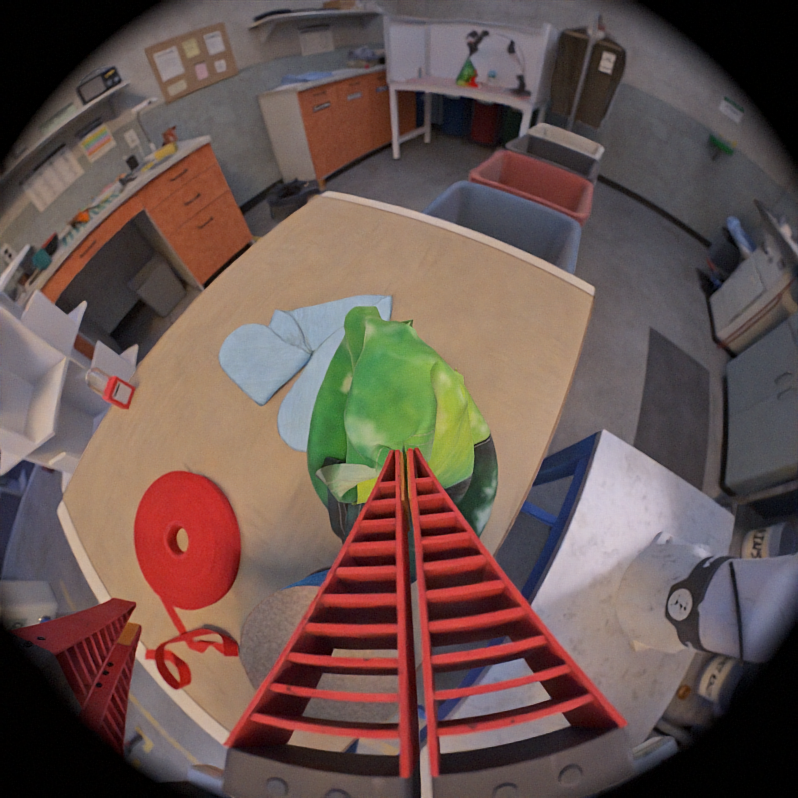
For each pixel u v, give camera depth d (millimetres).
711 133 979
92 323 1299
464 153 2411
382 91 1805
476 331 356
